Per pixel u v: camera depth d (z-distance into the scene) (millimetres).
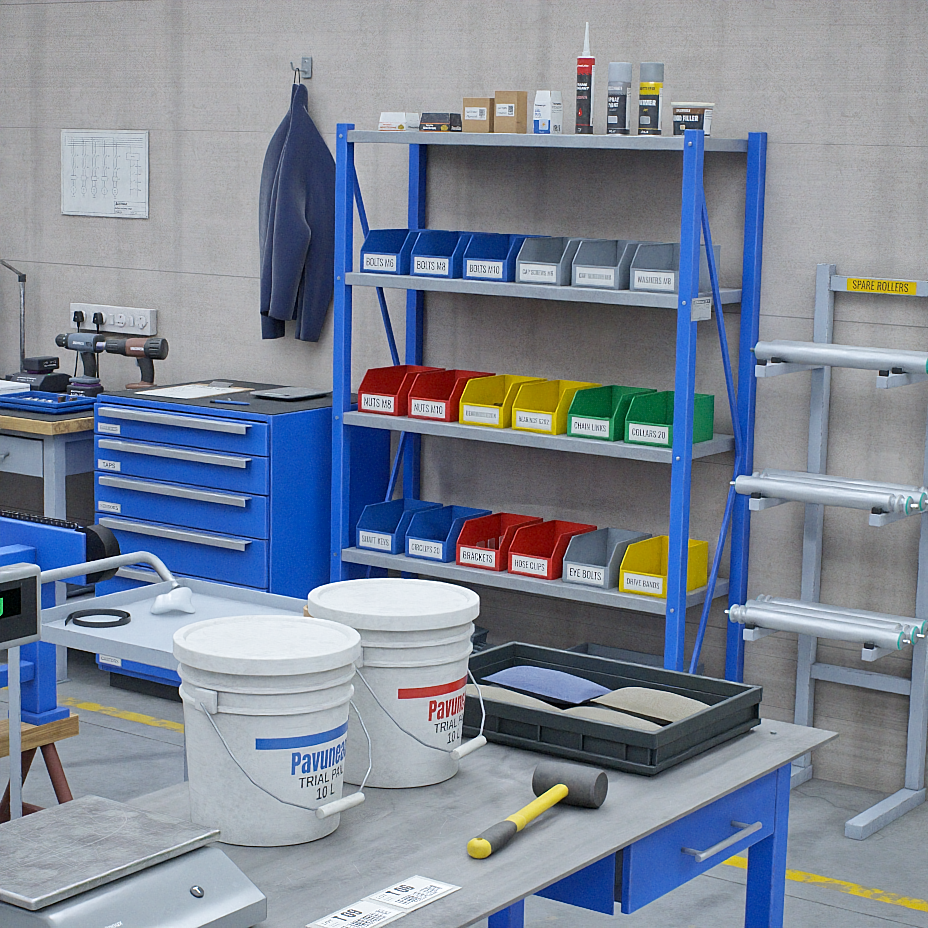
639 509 6123
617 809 3040
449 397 6281
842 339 5687
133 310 7147
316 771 2849
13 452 6700
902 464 5628
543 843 2885
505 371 6340
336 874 2745
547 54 6122
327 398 6529
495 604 6463
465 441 6456
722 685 3489
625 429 5696
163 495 6393
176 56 6956
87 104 7218
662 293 5581
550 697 3512
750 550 5927
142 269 7158
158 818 2629
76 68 7228
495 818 2987
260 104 6771
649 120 5631
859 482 5478
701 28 5822
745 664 5979
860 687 5778
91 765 5855
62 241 7365
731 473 5933
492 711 3338
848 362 5362
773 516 5872
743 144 5715
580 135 5623
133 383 6972
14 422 6594
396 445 6613
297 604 4271
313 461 6310
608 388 5961
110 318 7206
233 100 6835
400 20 6411
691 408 5551
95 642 3915
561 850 2858
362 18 6494
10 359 7589
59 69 7276
